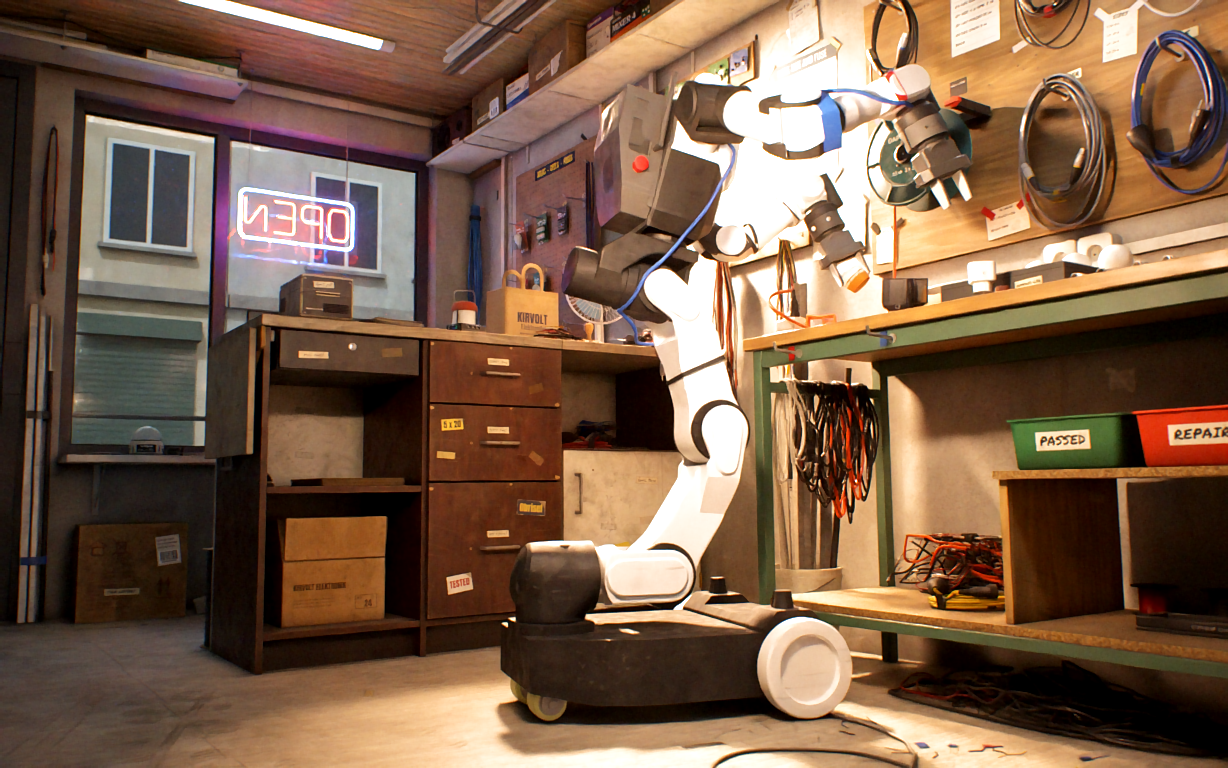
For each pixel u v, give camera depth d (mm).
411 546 3009
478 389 3082
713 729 2008
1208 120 2126
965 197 2090
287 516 3068
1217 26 2172
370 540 2952
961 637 2061
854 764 1745
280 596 2813
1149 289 1777
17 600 3891
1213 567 2140
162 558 3917
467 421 3051
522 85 4306
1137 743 1829
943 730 1980
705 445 2305
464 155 4842
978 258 2658
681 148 2291
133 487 4155
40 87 4097
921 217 2796
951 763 1745
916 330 2190
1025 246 2546
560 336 3563
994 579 2404
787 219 2648
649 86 3901
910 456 2807
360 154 4945
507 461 3116
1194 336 2145
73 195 4215
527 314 3643
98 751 1886
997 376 2593
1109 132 2360
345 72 4559
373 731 2021
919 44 2832
